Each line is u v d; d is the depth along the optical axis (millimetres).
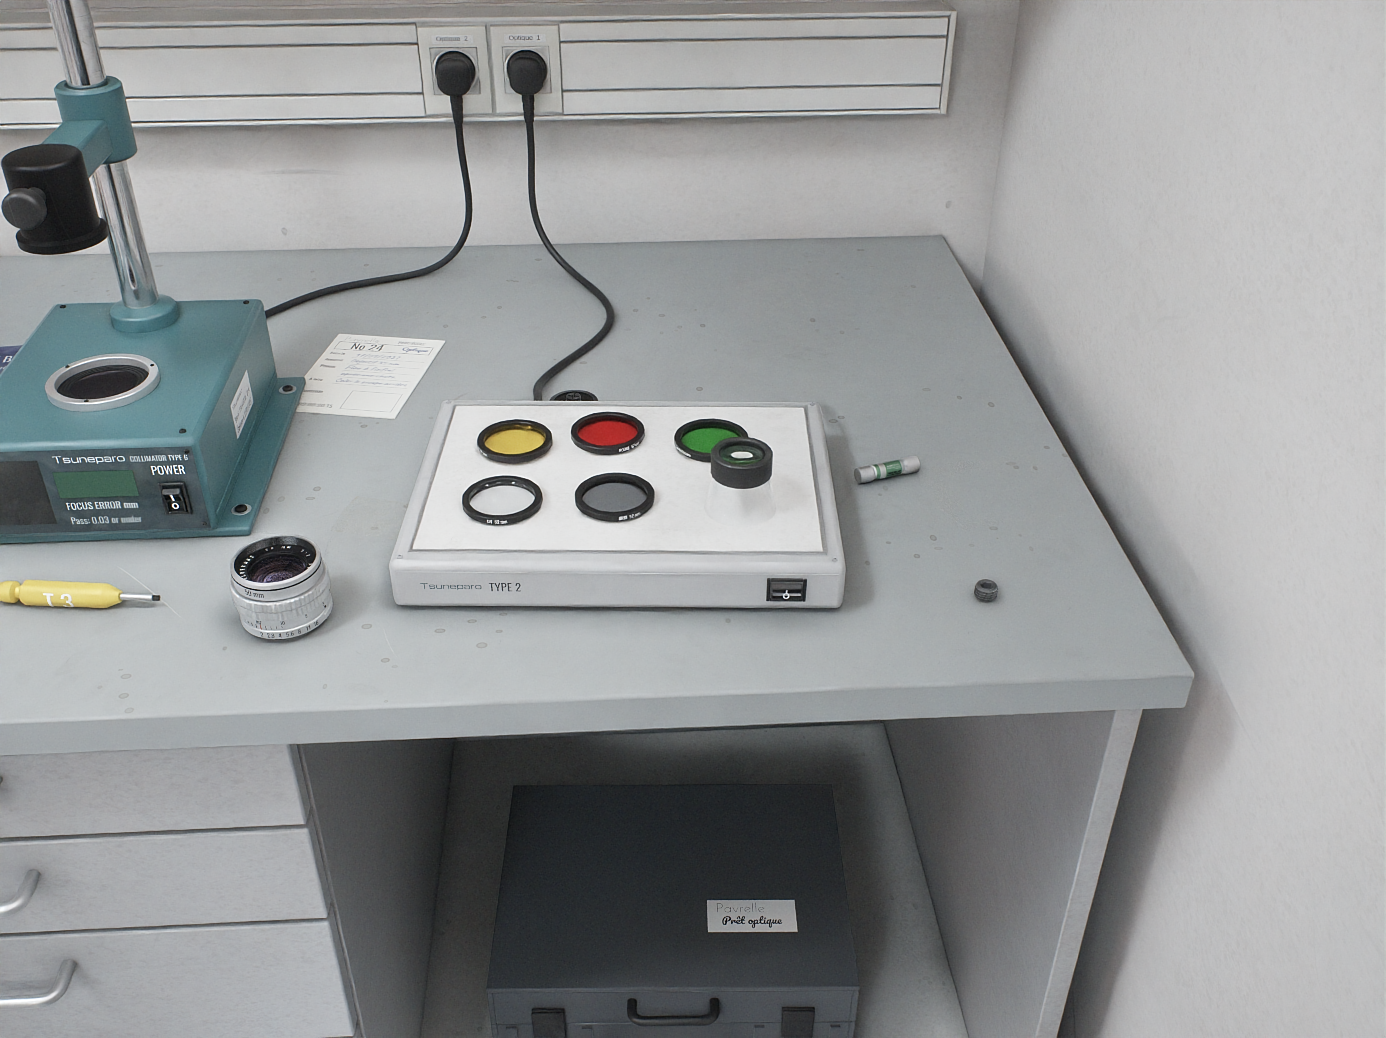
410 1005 1340
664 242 1463
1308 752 832
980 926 1336
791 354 1242
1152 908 1087
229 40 1276
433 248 1448
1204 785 982
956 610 923
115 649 886
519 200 1434
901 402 1167
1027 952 1181
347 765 1072
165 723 837
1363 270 754
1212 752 967
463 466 995
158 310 1083
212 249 1444
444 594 910
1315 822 826
